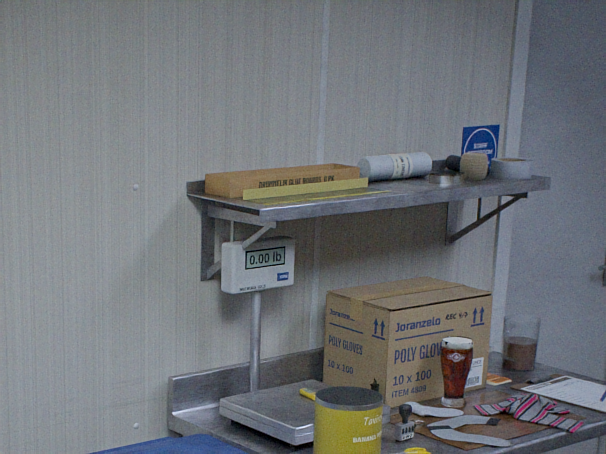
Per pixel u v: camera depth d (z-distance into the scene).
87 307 3.240
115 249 3.252
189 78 3.271
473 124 3.944
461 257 4.051
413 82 3.750
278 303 3.628
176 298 3.405
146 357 3.389
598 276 4.769
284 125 3.494
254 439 3.243
